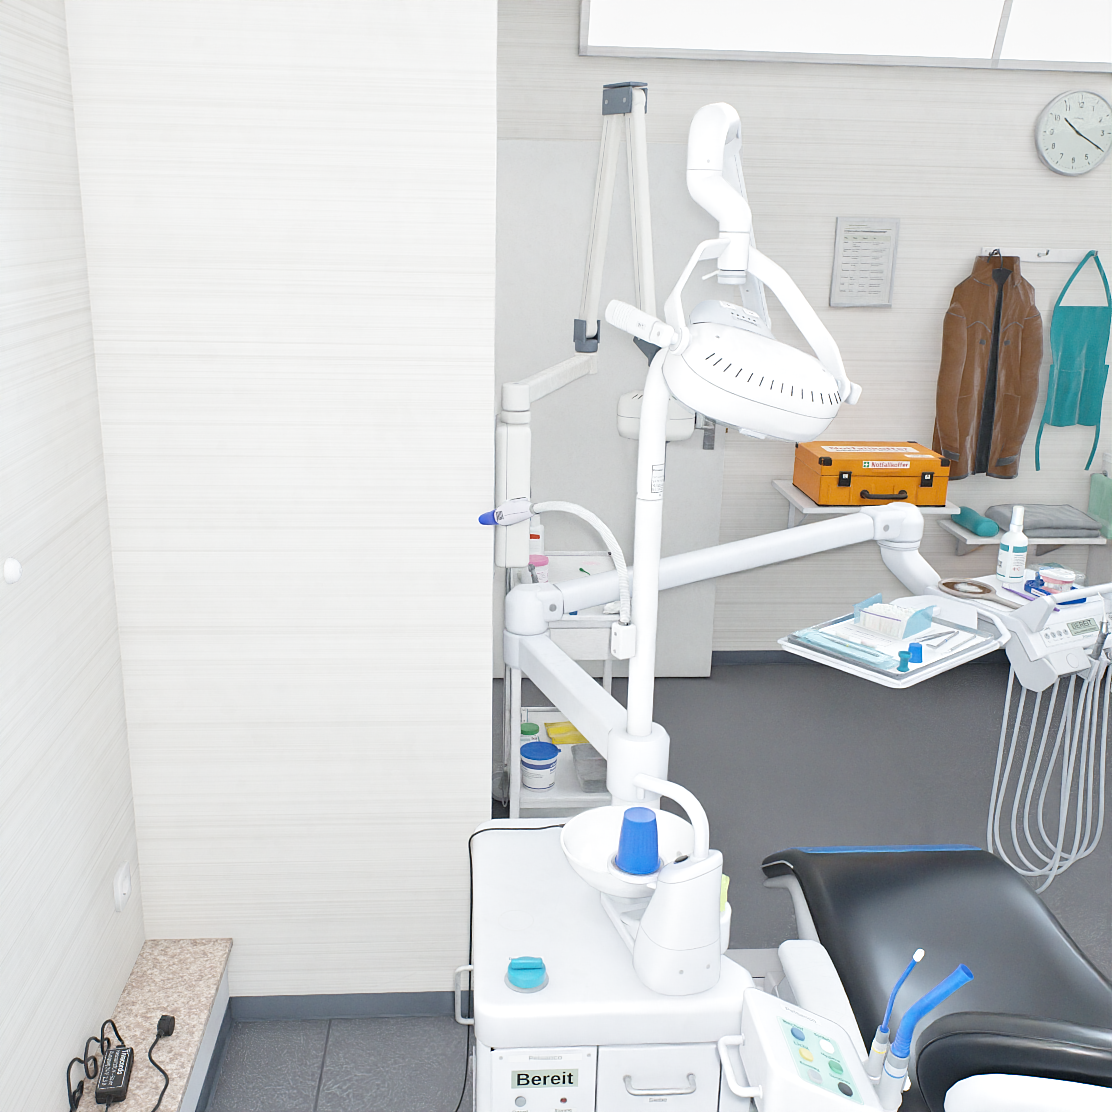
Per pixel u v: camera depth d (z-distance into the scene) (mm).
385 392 2310
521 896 2003
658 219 4203
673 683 4657
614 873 1787
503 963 1823
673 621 4636
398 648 2460
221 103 2143
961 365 4443
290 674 2460
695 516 4522
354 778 2536
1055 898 3233
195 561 2378
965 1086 1428
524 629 2622
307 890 2604
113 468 2314
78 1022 2161
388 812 2564
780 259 4426
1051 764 3006
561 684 2394
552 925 1923
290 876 2591
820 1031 1465
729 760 4009
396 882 2614
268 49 2123
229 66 2127
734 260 1794
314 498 2359
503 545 2847
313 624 2433
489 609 2450
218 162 2171
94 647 2252
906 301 4504
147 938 2609
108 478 2319
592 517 2074
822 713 4407
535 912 1958
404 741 2520
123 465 2314
